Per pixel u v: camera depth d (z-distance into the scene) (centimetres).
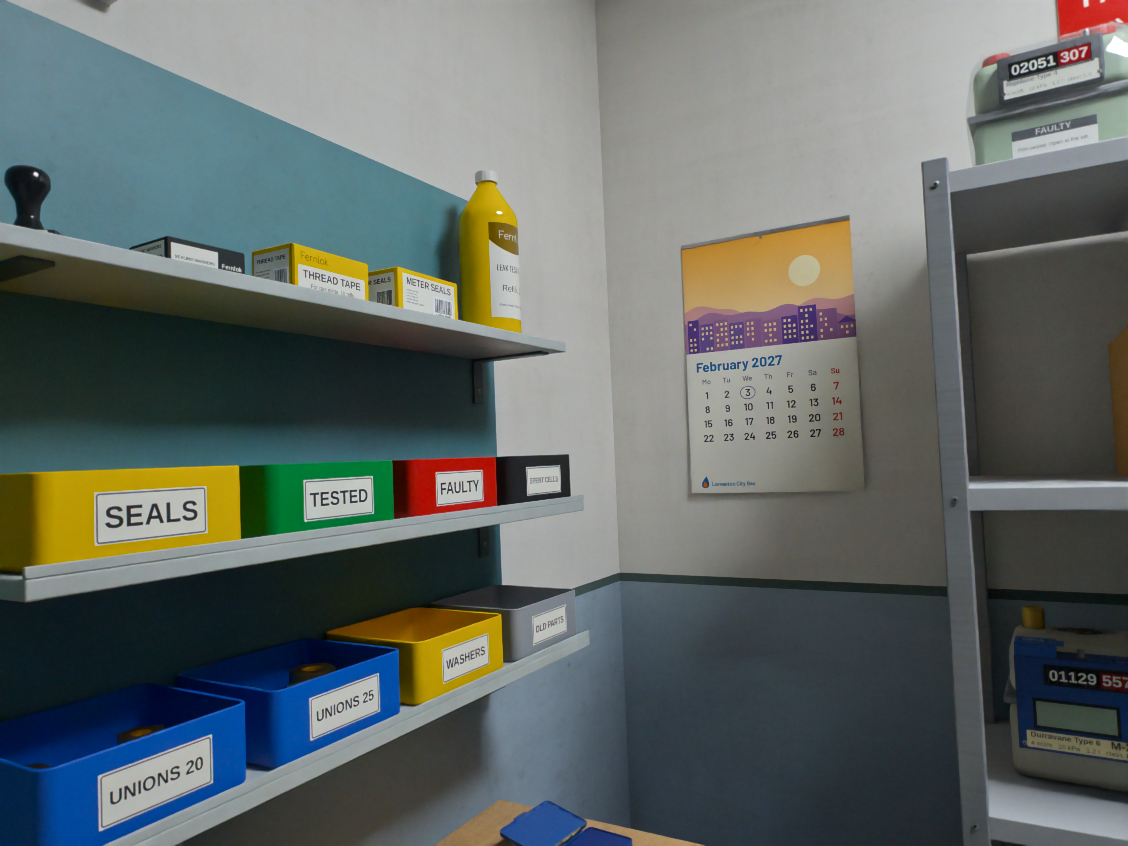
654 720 166.2
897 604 142.5
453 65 128.7
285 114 97.6
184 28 86.1
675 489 164.7
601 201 173.5
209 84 88.4
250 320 83.1
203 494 63.3
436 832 114.4
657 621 166.2
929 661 139.7
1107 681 99.9
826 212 150.0
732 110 159.7
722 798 158.5
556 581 147.7
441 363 115.7
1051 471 130.8
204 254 71.4
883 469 144.1
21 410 66.4
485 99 136.2
